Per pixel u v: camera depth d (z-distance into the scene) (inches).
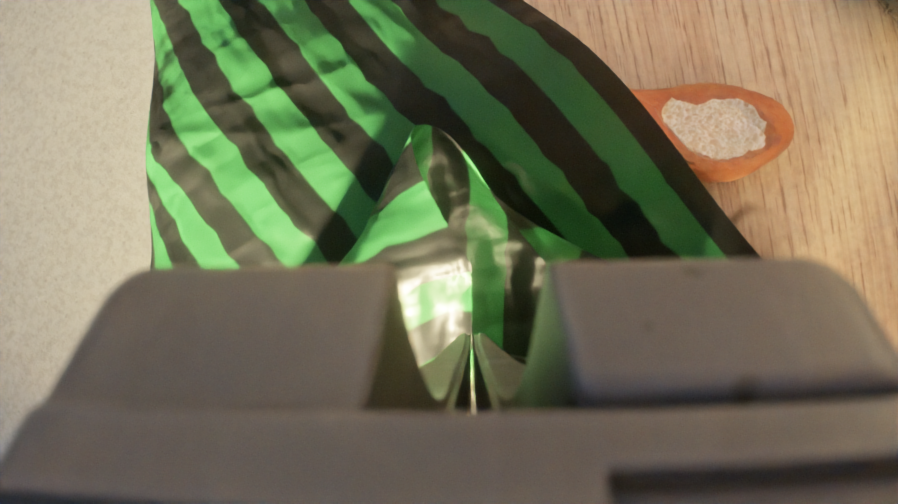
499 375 3.66
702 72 8.88
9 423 44.89
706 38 8.90
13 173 46.08
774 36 8.81
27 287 45.37
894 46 8.64
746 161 7.93
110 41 45.94
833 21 8.74
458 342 5.05
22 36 46.79
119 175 45.16
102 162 45.37
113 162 45.28
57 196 45.57
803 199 8.64
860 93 8.65
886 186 8.54
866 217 8.54
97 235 45.05
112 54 45.85
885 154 8.56
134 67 45.60
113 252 44.84
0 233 45.88
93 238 45.07
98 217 45.13
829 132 8.66
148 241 44.63
